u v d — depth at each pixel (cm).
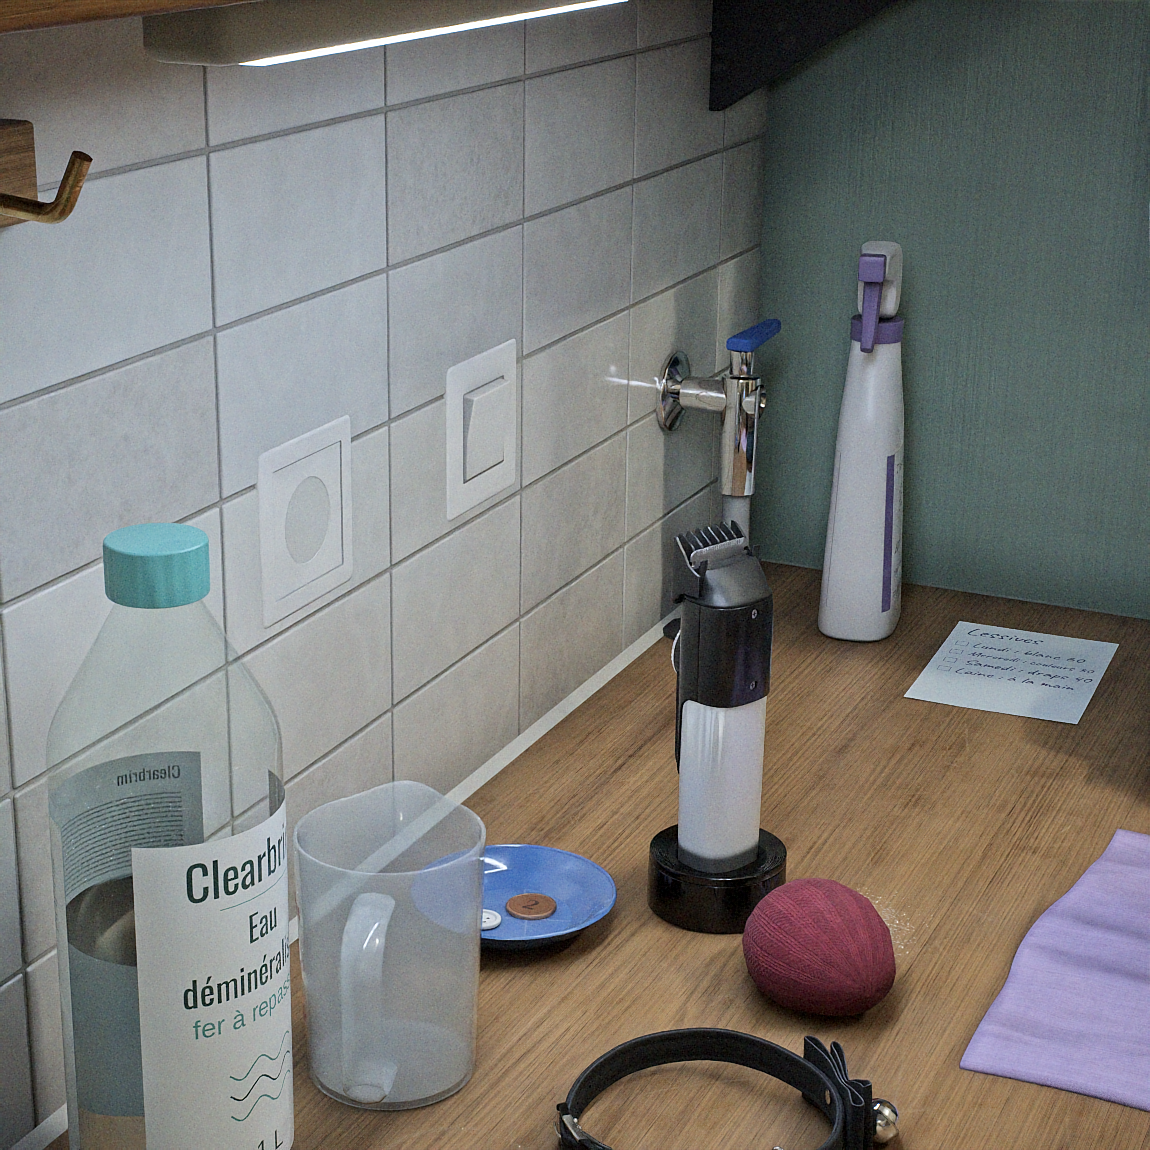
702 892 108.5
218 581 97.9
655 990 103.9
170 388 92.4
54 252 84.1
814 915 100.7
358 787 112.8
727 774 107.9
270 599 102.0
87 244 85.9
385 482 110.7
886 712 136.1
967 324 151.9
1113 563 152.5
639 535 143.3
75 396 86.6
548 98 121.3
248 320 97.3
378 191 105.8
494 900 111.0
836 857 117.3
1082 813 122.9
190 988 80.3
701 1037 96.8
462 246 114.6
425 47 107.9
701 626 105.8
